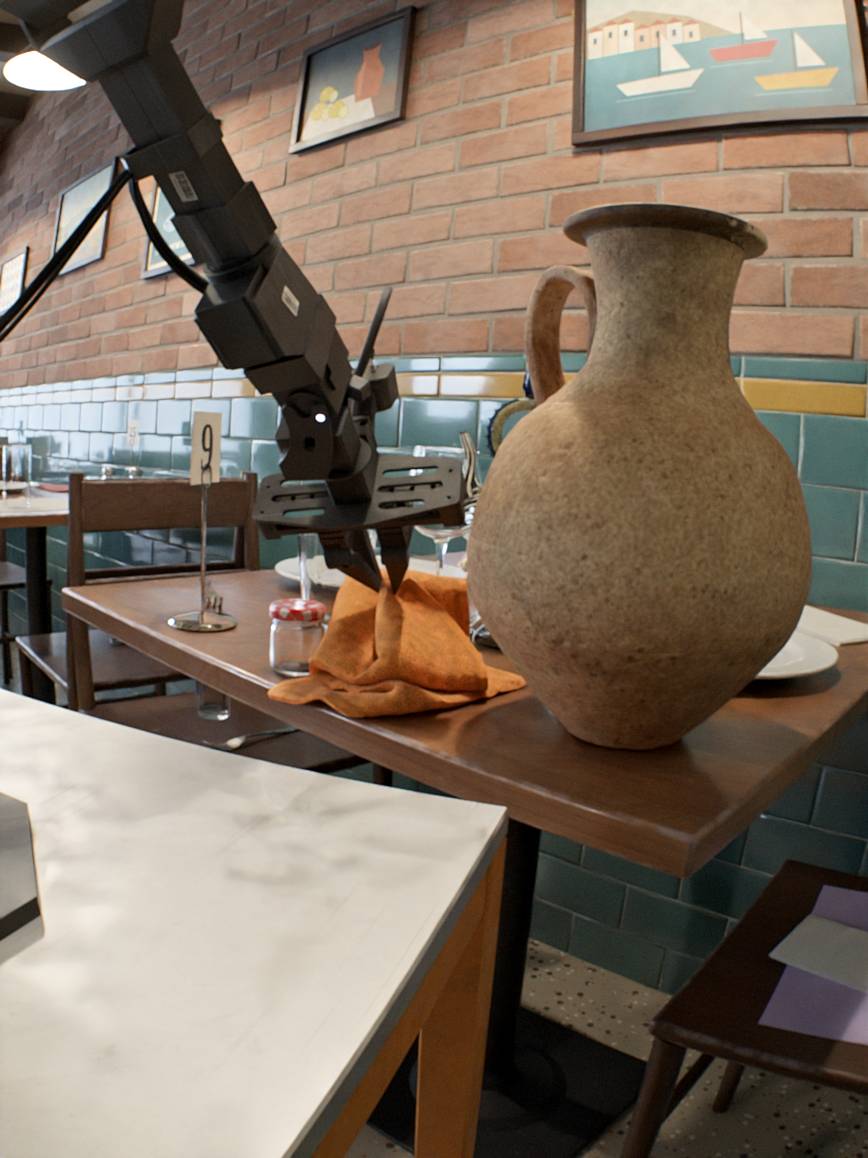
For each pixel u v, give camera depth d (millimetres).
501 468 519
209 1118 170
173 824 350
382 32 1639
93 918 260
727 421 477
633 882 1349
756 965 707
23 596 3191
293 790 405
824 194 1075
